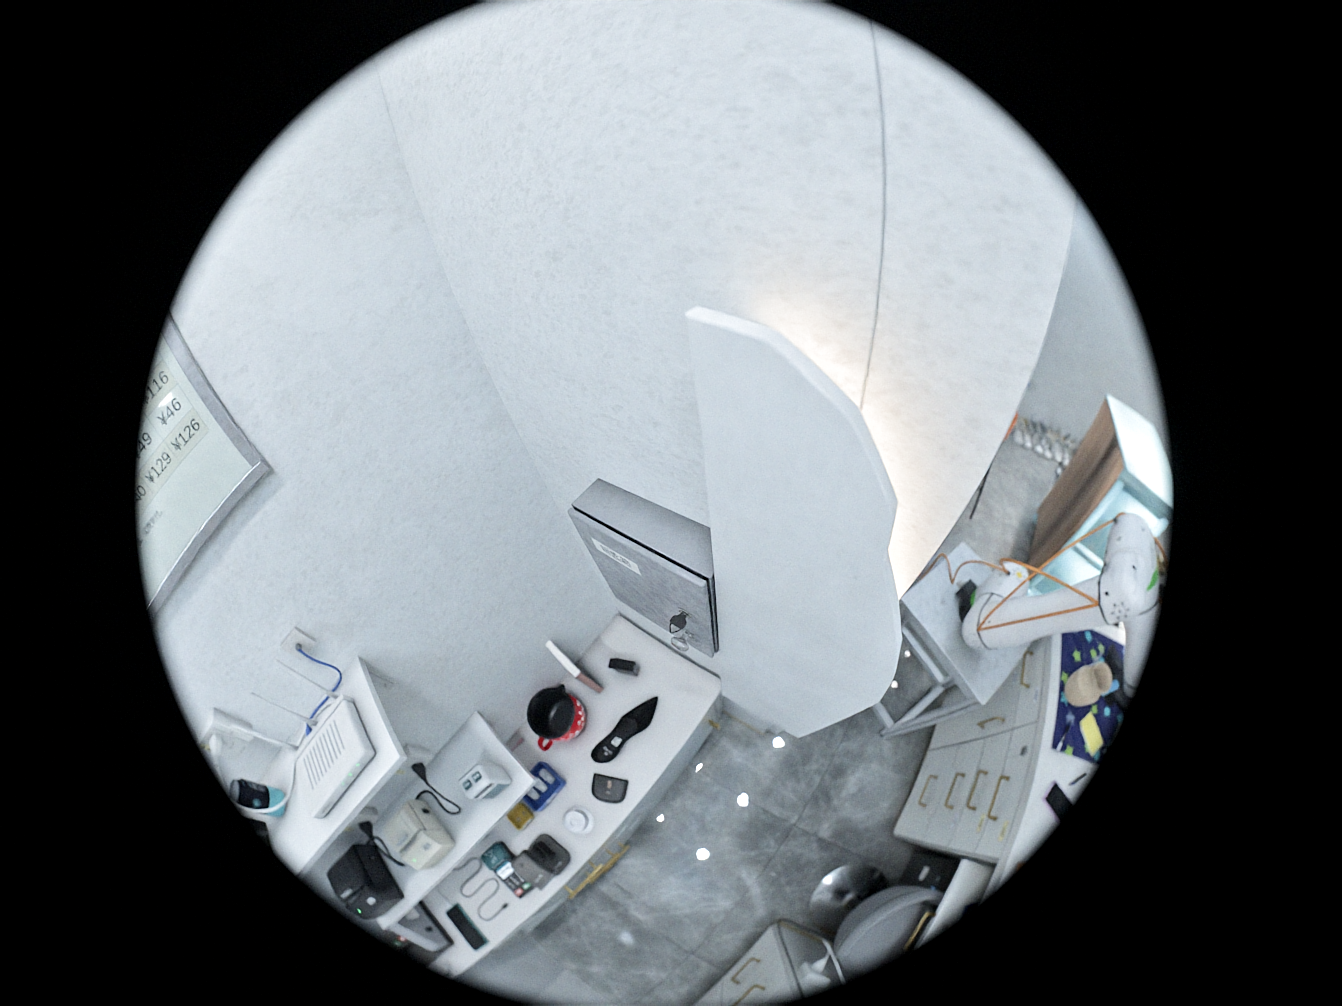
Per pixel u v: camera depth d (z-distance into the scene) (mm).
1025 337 100
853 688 348
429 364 438
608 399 373
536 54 113
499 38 103
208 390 174
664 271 220
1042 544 1262
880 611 231
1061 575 1025
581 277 269
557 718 921
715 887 888
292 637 330
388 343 373
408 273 352
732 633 462
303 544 343
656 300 244
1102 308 1079
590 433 450
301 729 335
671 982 538
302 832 199
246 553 265
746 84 96
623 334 291
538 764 795
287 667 290
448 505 548
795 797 1122
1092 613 285
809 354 200
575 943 711
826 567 241
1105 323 1120
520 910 481
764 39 70
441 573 572
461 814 536
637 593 554
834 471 182
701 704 895
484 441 569
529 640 838
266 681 293
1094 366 1410
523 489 679
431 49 113
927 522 215
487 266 330
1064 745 358
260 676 283
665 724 870
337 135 165
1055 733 397
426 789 576
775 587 307
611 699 948
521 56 116
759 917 739
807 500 211
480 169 224
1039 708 492
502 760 639
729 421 210
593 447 471
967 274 104
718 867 957
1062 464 1879
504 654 775
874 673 295
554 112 152
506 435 603
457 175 242
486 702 765
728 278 197
